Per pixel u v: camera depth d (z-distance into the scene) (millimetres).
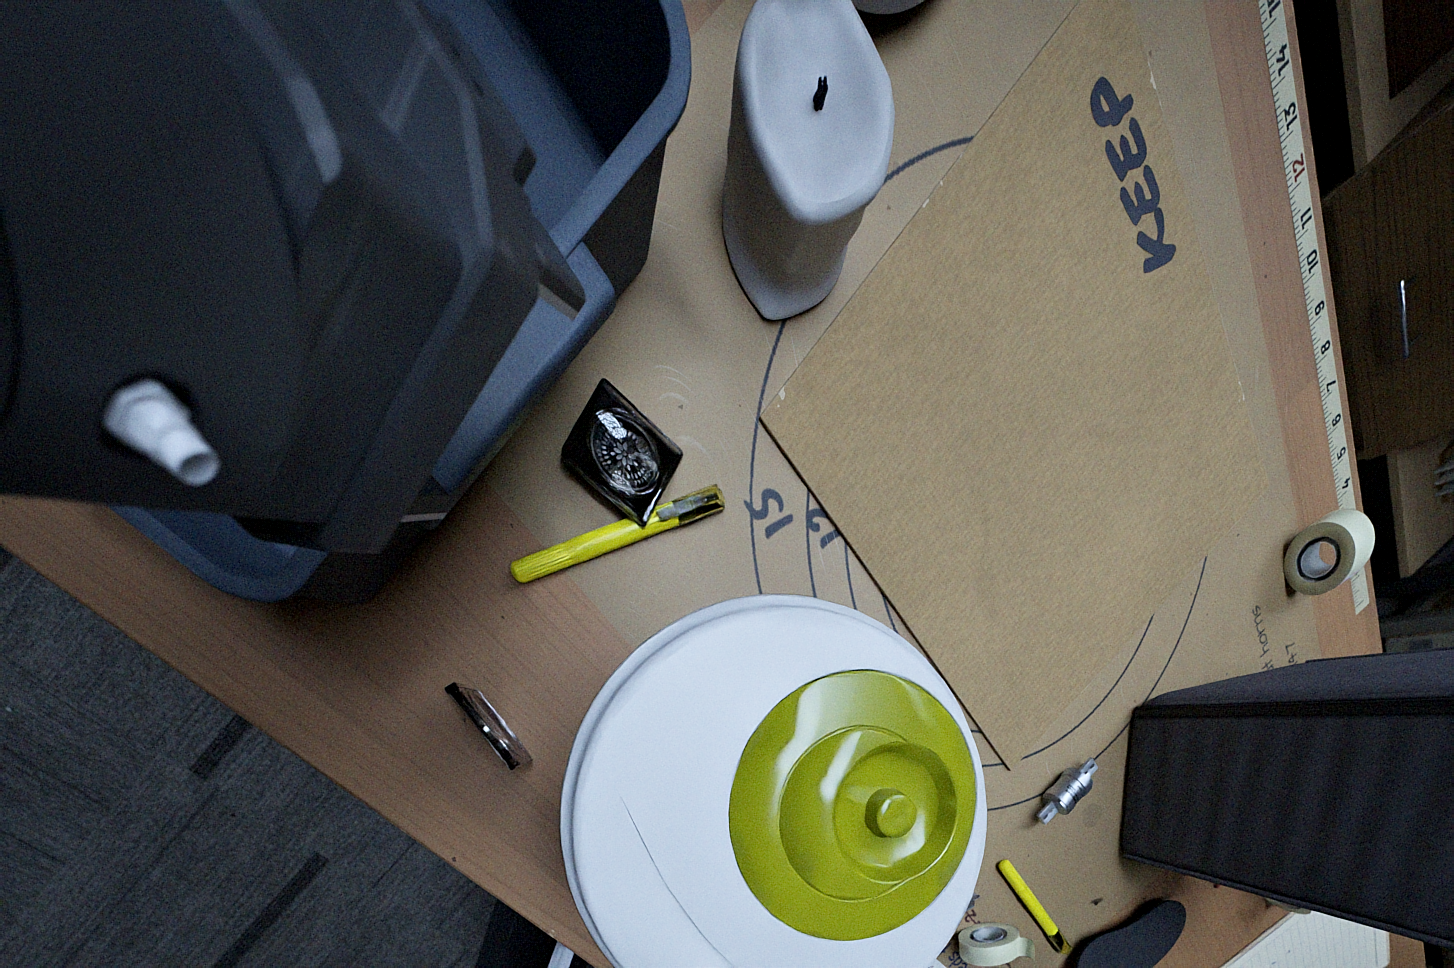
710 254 297
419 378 137
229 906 1045
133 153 70
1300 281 388
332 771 338
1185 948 635
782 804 282
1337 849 362
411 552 309
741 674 252
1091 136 320
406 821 360
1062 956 583
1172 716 449
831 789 287
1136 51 311
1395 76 952
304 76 90
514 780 369
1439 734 301
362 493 152
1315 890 383
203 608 294
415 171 112
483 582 324
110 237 70
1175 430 399
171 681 900
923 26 286
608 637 352
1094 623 440
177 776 949
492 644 337
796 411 331
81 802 926
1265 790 395
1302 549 458
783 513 353
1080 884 550
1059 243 336
